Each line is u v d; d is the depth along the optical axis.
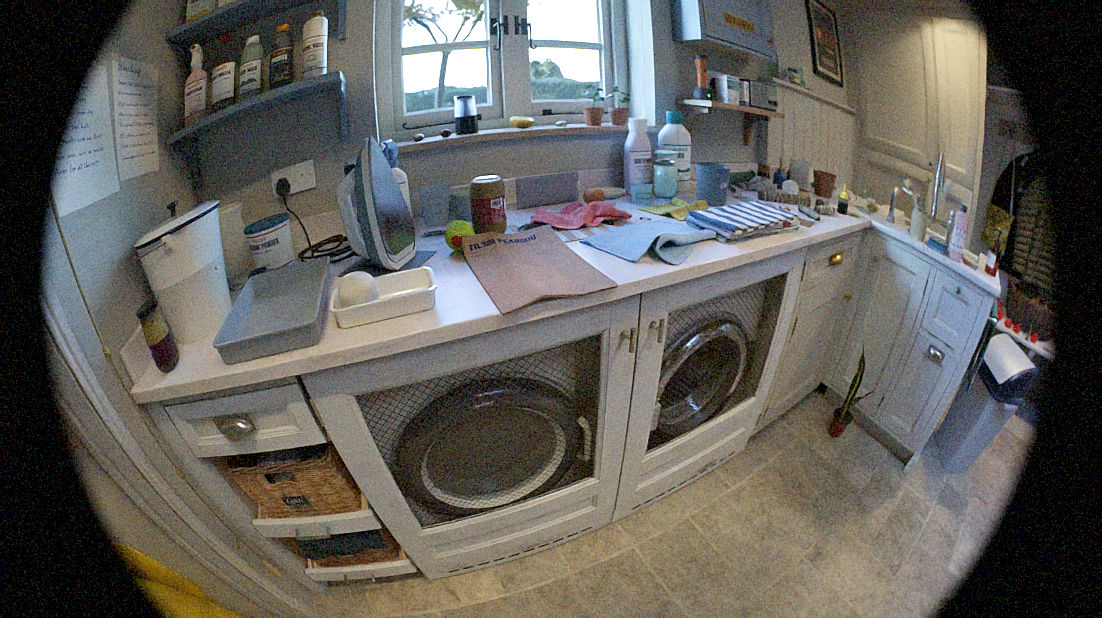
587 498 0.995
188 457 0.455
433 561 0.860
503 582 0.938
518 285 0.664
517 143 1.186
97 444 0.221
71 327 0.199
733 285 0.865
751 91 1.282
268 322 0.588
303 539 0.615
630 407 0.880
